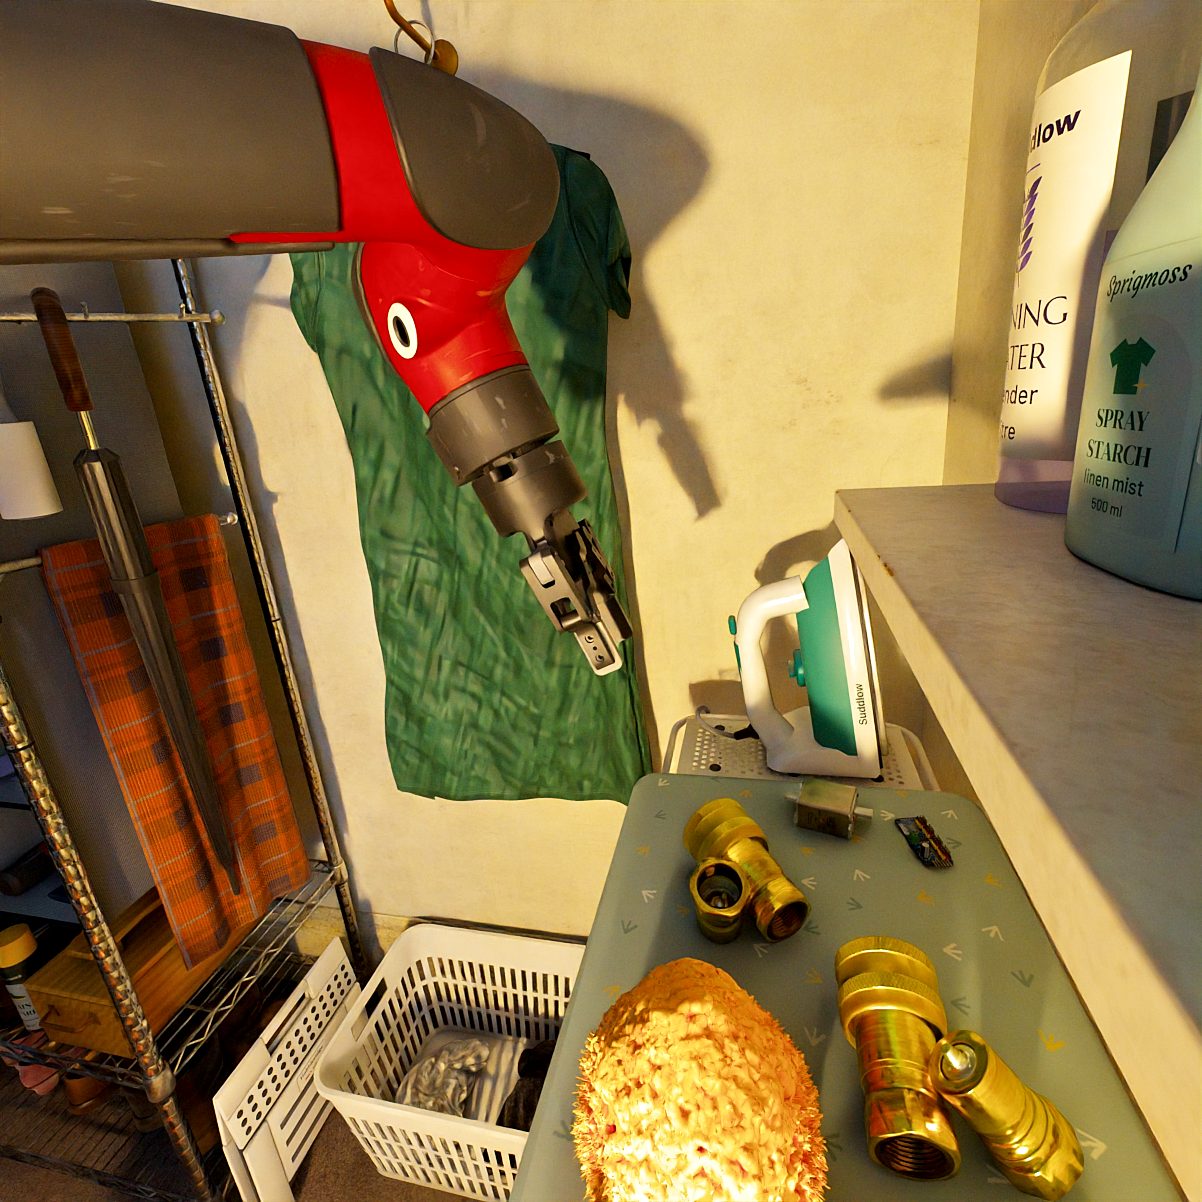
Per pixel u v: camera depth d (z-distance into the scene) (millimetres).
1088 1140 347
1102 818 105
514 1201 342
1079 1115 359
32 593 767
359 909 1367
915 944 473
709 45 749
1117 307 205
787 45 732
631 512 950
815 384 837
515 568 909
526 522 435
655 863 574
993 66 645
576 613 421
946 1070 337
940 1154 331
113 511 721
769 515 904
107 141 216
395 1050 1285
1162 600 192
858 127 741
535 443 447
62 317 662
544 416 439
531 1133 374
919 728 952
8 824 935
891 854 562
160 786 865
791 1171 292
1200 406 178
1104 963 90
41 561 741
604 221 761
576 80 791
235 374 1030
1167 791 110
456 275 352
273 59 240
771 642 963
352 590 1110
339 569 1103
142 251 252
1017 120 587
